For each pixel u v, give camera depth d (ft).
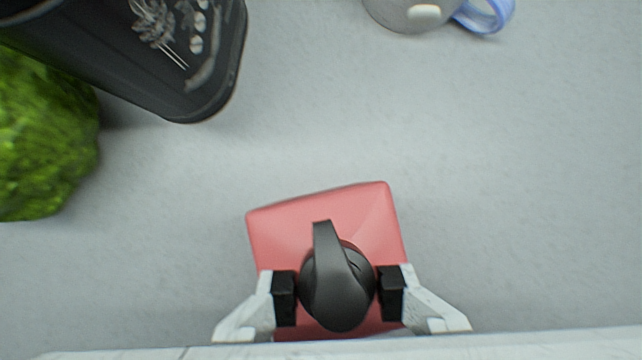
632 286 1.026
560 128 1.032
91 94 0.934
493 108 1.031
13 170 0.709
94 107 0.948
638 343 0.327
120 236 1.017
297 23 1.030
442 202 1.025
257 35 1.029
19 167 0.716
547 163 1.030
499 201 1.027
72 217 1.017
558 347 0.329
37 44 0.452
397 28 1.006
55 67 0.549
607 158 1.031
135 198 1.019
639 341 0.329
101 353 0.351
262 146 1.024
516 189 1.028
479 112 1.030
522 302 1.023
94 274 1.015
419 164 1.027
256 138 1.024
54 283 1.013
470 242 1.024
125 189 1.019
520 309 1.022
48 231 1.015
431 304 0.423
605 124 1.033
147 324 1.014
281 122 1.025
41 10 0.387
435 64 1.032
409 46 1.032
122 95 0.710
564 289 1.024
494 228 1.026
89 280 1.014
